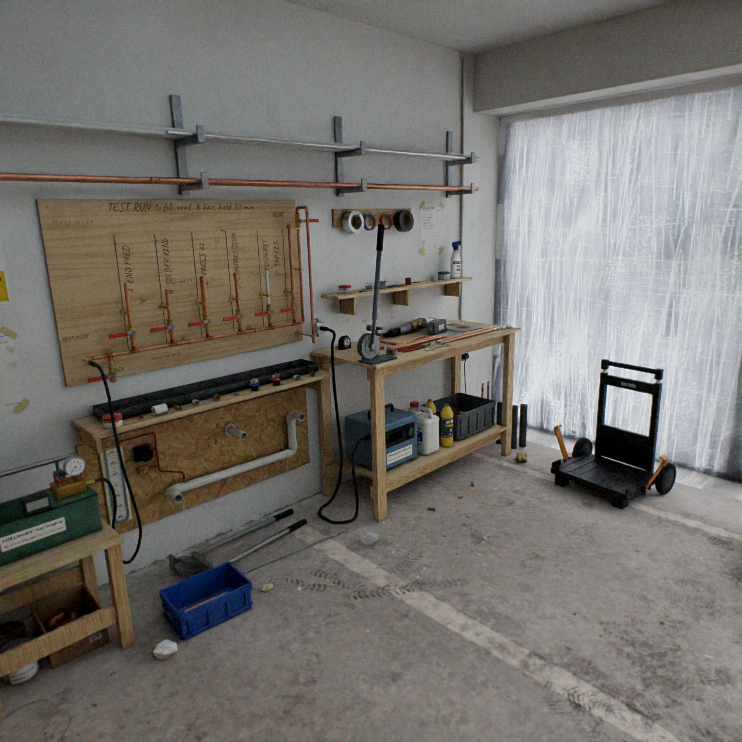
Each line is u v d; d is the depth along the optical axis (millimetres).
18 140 2079
